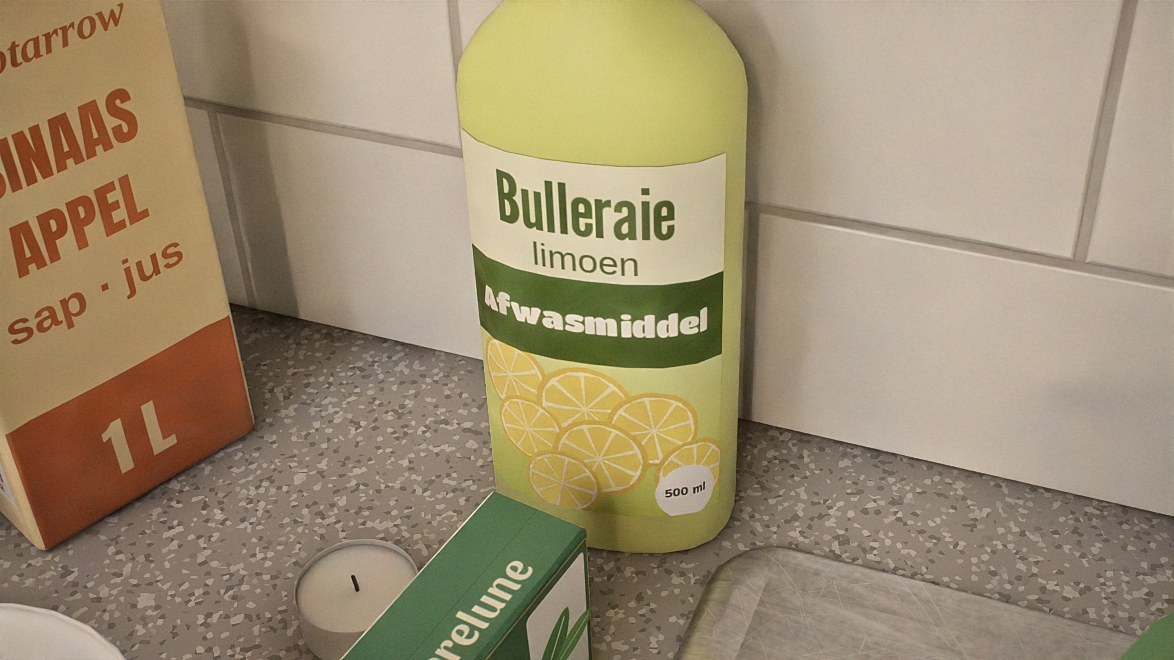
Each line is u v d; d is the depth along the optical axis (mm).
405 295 591
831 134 483
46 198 468
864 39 460
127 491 540
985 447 534
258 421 577
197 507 544
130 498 543
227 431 561
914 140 473
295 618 503
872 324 520
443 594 429
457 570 436
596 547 518
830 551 517
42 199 467
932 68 457
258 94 558
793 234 510
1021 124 458
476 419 573
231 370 550
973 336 508
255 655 492
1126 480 520
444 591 430
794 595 500
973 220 483
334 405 582
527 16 415
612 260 443
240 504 544
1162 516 524
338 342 610
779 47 471
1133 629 488
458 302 583
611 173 425
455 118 532
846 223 500
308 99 551
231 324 541
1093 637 481
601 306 454
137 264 502
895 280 506
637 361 465
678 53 412
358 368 598
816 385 544
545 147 425
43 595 515
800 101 480
